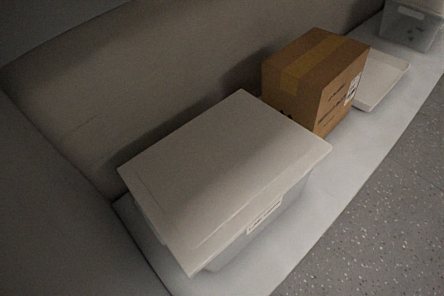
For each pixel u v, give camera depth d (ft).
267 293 1.599
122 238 1.619
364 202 2.470
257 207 1.354
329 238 2.291
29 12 1.044
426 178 2.539
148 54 1.819
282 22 2.678
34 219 0.672
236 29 2.281
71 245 0.795
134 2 1.531
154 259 1.822
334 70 1.762
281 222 1.900
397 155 2.772
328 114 2.043
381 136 2.308
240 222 1.311
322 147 1.561
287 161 1.511
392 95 2.647
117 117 1.931
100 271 0.865
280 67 1.850
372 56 3.101
